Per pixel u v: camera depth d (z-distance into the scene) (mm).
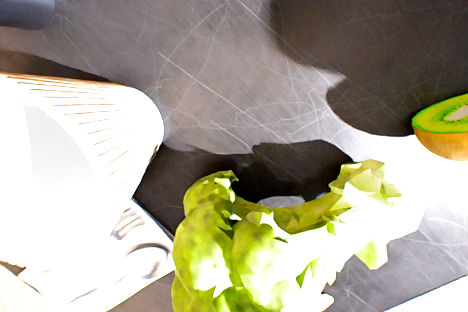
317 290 142
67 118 94
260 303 109
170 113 204
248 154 210
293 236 134
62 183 176
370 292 250
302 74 182
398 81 177
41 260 128
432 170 198
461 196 203
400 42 168
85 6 181
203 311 111
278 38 175
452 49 166
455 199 204
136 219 243
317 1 164
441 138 148
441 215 211
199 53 184
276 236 117
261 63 182
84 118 103
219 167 217
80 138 97
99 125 110
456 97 172
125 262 255
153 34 183
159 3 175
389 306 254
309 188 215
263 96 191
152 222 241
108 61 194
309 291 137
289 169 211
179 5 174
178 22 178
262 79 186
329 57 176
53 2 180
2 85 92
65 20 186
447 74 172
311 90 185
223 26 176
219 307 109
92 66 197
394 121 187
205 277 116
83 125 99
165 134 211
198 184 171
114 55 192
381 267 238
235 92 192
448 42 165
